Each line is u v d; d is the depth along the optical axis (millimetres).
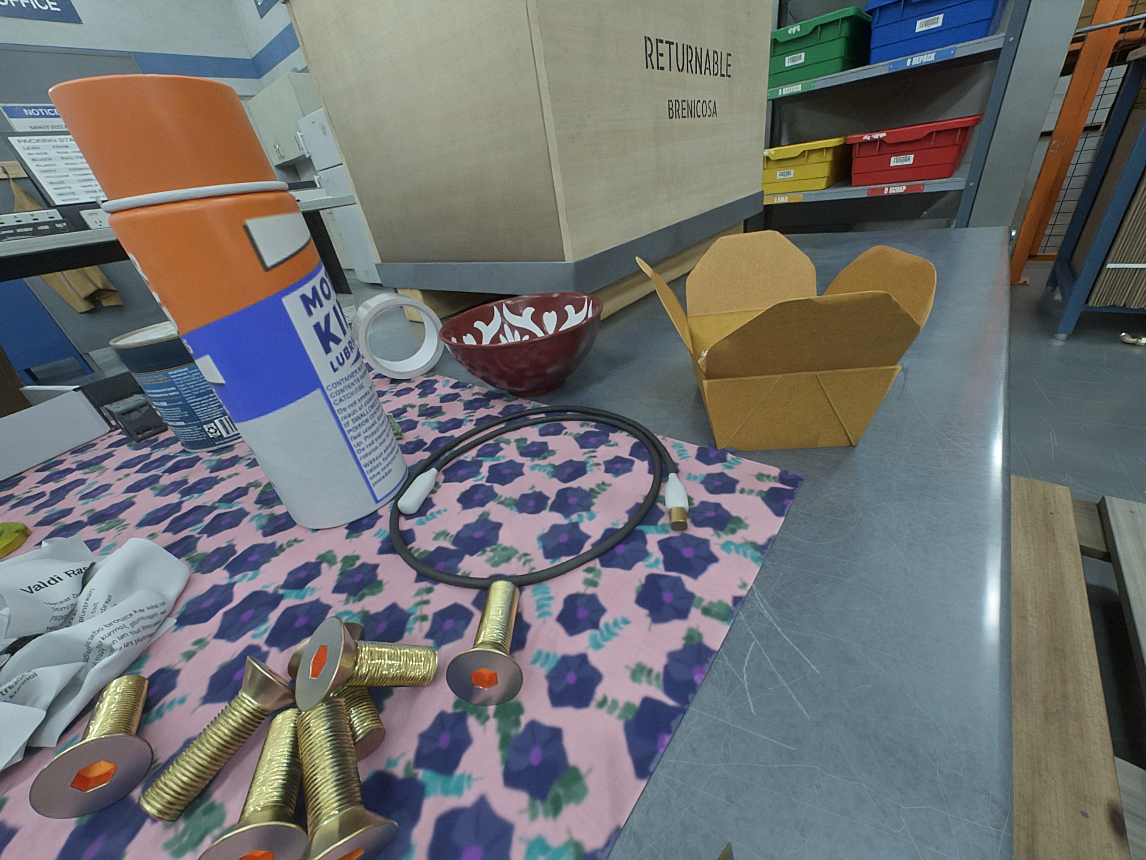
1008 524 222
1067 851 439
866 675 169
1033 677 572
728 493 268
